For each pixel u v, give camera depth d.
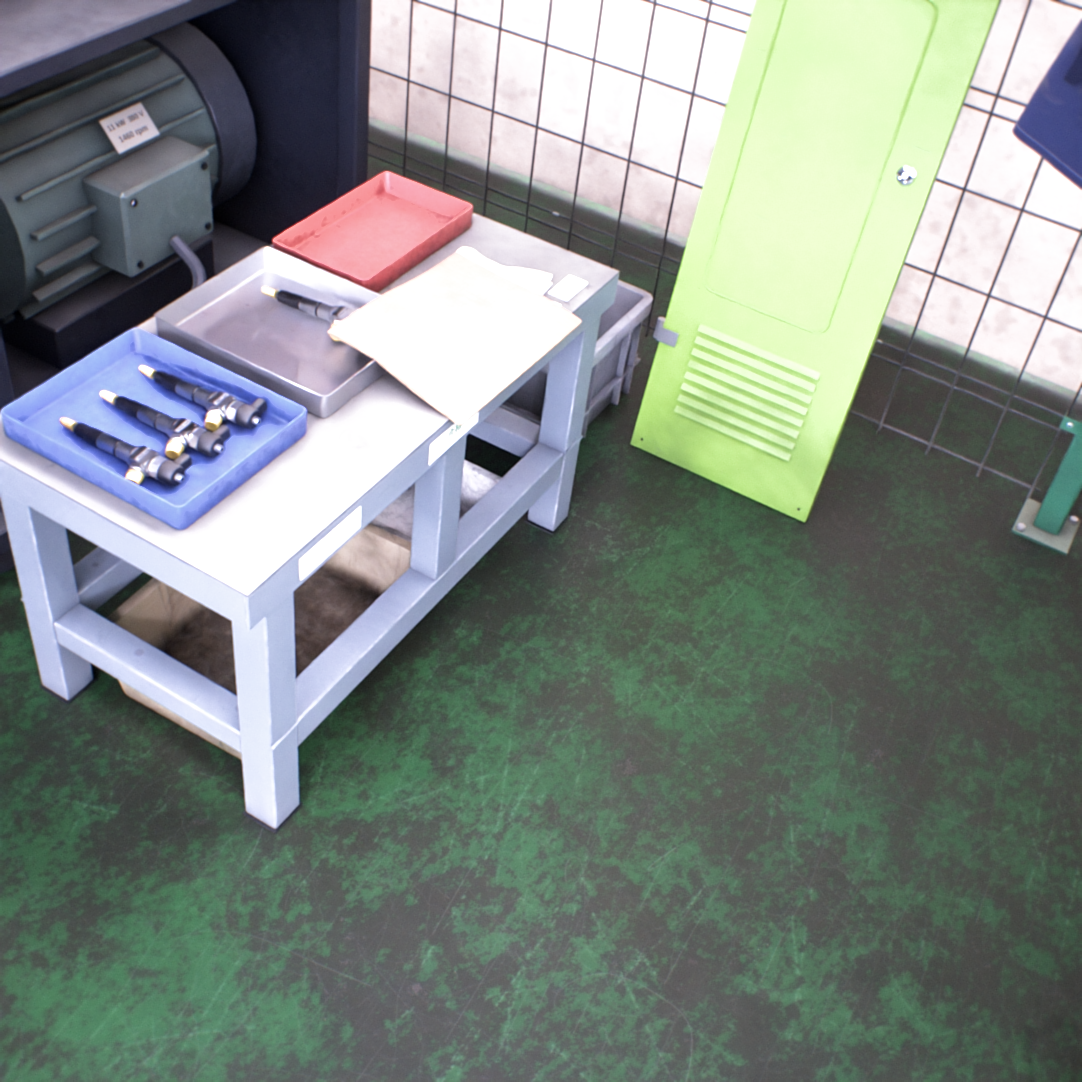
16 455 1.465
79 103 2.038
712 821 1.766
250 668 1.485
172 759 1.744
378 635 1.718
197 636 1.902
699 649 1.997
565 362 1.935
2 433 1.490
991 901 1.717
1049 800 1.853
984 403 2.567
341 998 1.523
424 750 1.801
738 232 2.088
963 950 1.658
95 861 1.619
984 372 2.648
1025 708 1.979
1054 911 1.715
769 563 2.156
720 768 1.833
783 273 2.079
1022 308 2.099
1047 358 2.606
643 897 1.667
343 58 2.138
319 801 1.721
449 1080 1.465
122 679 1.672
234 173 2.305
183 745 1.763
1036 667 2.046
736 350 2.171
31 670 1.827
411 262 1.826
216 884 1.615
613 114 2.814
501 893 1.650
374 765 1.773
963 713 1.958
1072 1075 1.546
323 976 1.541
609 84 2.778
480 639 1.963
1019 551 2.248
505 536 2.135
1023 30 2.287
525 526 2.158
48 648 1.731
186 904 1.590
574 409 1.988
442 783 1.764
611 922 1.636
